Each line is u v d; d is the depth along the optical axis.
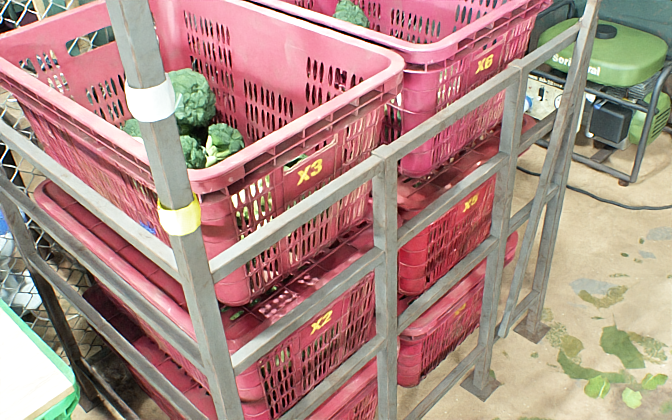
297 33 1.251
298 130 0.953
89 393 1.821
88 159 1.184
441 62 1.168
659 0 2.566
